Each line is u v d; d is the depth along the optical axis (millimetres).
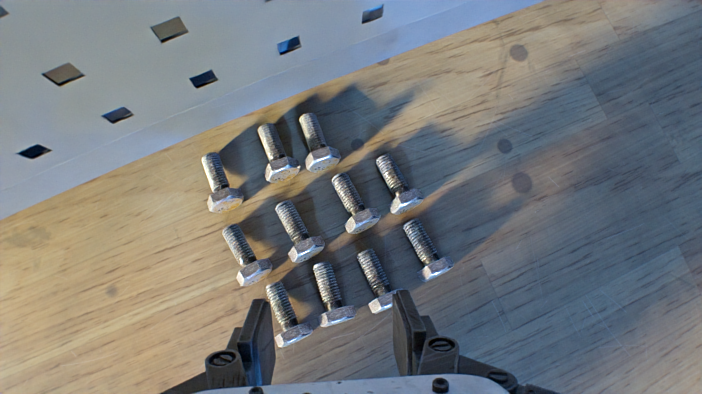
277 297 223
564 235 241
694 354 232
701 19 267
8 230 235
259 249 236
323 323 218
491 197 244
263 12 153
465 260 238
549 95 255
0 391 221
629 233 242
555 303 235
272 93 217
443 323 232
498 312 234
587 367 230
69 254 234
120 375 224
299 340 229
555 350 231
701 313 236
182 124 208
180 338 228
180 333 228
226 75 183
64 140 175
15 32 112
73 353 225
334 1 165
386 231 240
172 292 232
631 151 250
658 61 261
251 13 151
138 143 206
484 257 238
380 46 217
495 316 233
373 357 229
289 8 158
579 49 260
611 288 237
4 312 228
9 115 144
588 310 235
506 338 232
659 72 259
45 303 229
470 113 252
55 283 231
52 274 232
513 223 242
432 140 248
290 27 169
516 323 233
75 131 172
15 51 119
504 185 245
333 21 178
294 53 189
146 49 145
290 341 212
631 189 247
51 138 169
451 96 253
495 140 249
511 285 236
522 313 234
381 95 252
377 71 254
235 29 156
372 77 254
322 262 228
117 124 182
